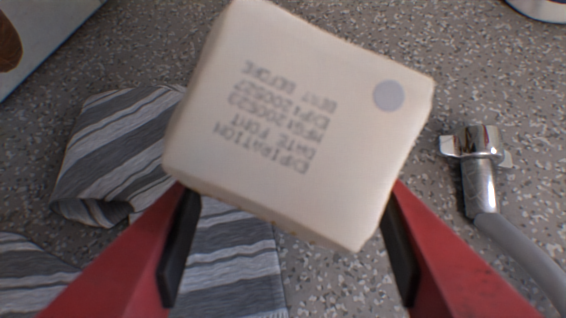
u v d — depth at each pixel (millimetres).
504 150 223
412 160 231
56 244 214
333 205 71
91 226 218
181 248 85
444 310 63
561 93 250
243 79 70
